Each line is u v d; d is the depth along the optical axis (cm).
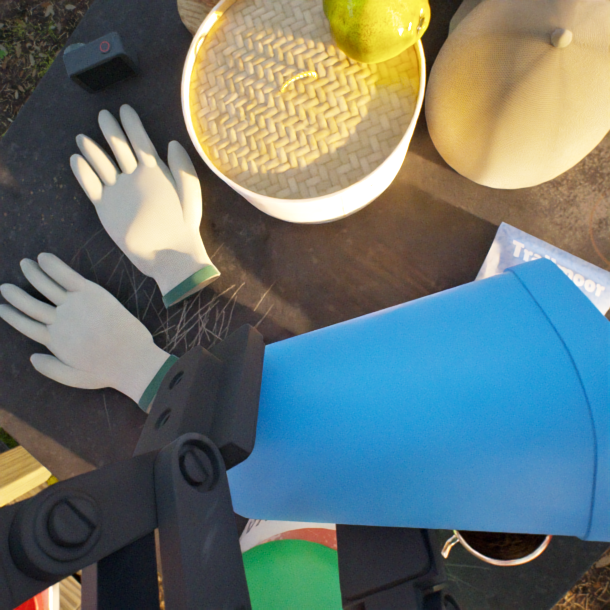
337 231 45.8
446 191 44.1
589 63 33.3
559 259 41.1
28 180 51.5
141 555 7.8
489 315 10.2
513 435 8.5
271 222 46.9
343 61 35.6
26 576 5.3
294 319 46.5
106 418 49.9
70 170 50.6
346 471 9.8
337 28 31.8
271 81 36.4
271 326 46.9
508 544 37.2
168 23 48.8
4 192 52.0
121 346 47.4
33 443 51.3
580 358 8.3
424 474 9.4
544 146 36.7
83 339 47.7
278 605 27.6
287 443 10.2
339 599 28.3
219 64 37.6
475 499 9.5
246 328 11.1
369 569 12.0
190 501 6.7
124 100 49.6
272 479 10.5
